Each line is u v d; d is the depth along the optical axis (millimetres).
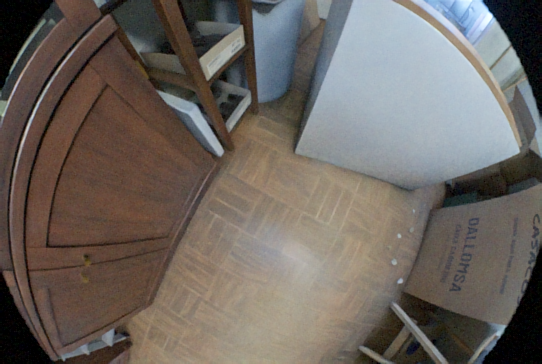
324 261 746
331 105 438
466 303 218
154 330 629
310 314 685
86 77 119
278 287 720
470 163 332
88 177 206
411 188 779
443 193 812
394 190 817
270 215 793
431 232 698
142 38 353
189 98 777
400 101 313
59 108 97
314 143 692
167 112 343
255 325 672
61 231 152
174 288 706
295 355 620
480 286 191
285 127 887
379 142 519
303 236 772
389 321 643
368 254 747
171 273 724
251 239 769
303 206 802
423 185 682
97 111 175
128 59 173
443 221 631
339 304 693
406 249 744
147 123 307
